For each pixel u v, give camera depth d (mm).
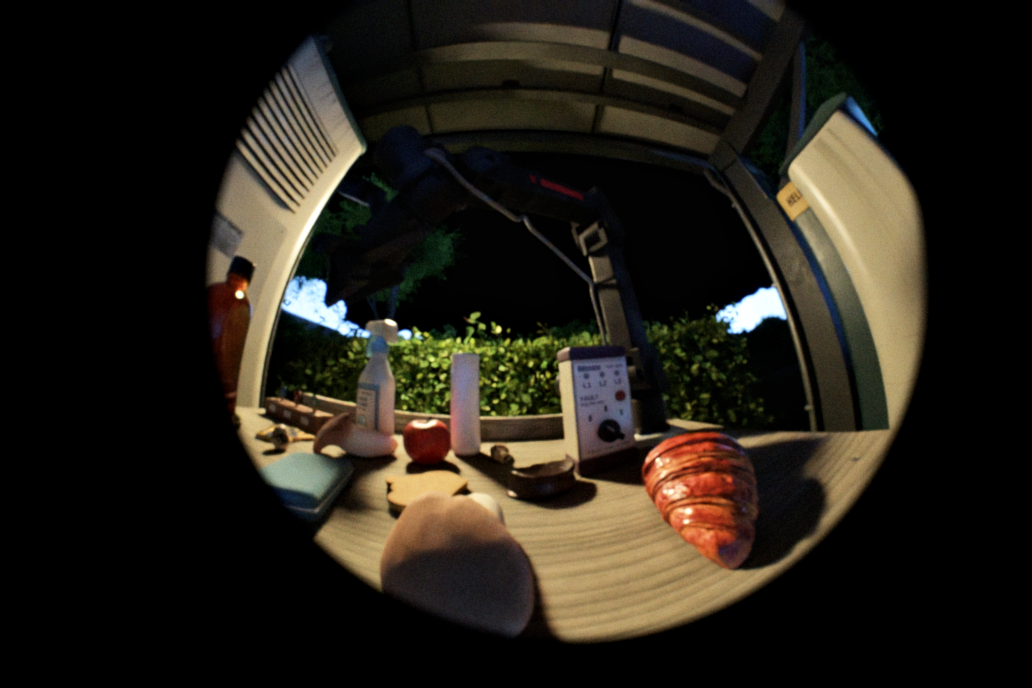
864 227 182
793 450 120
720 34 741
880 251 157
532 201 309
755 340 15691
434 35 715
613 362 272
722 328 1485
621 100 1159
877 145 122
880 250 157
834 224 241
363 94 865
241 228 215
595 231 398
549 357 1345
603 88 1156
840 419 549
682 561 57
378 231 172
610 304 364
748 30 655
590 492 159
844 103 149
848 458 64
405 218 180
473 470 211
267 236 305
